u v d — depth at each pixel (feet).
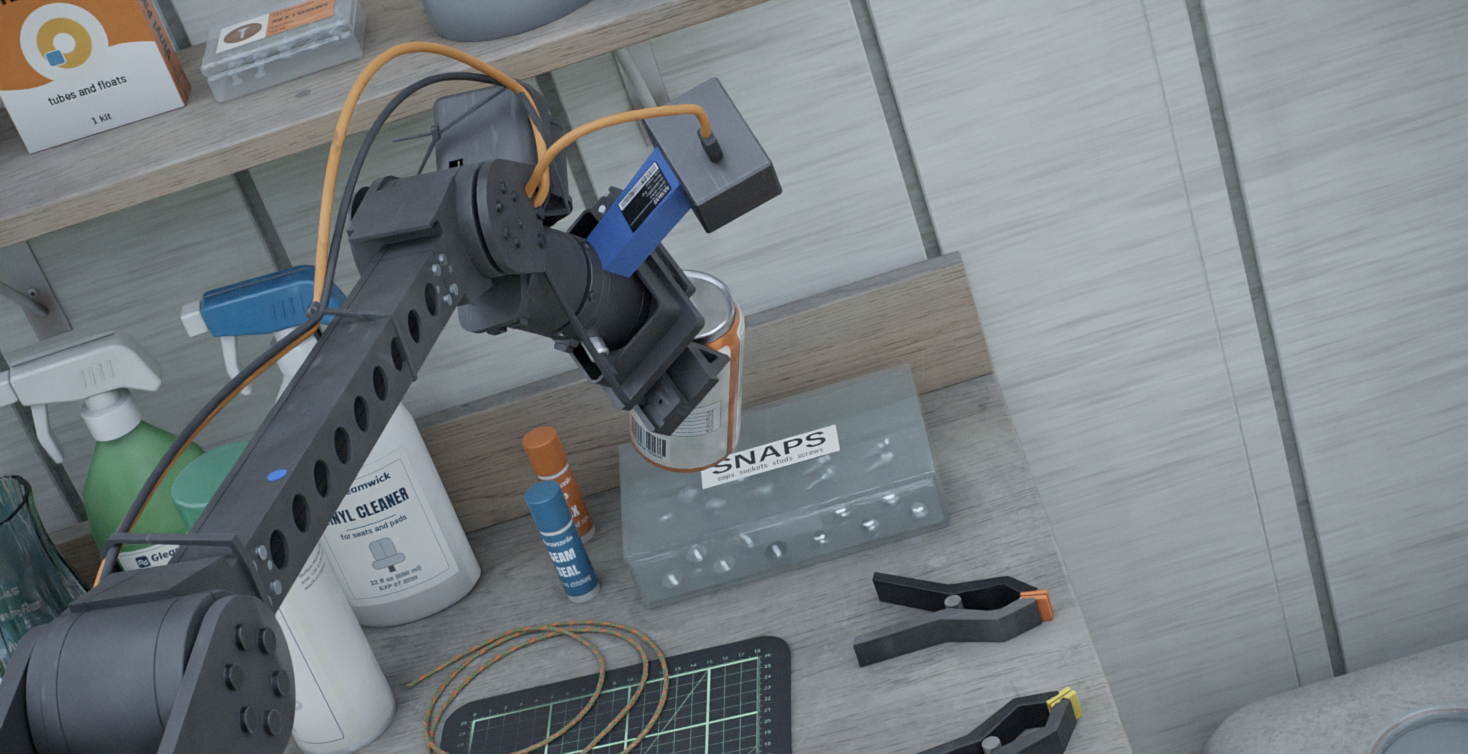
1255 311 5.604
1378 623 6.063
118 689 2.809
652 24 4.487
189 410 5.472
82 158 4.699
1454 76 5.297
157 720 2.796
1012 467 5.138
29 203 4.595
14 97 4.731
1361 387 5.696
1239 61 5.238
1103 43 5.190
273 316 4.967
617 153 5.231
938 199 5.351
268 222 5.285
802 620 4.928
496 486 5.494
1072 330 5.552
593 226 4.528
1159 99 5.269
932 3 5.112
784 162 5.275
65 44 4.677
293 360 5.010
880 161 5.292
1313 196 5.423
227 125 4.614
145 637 2.825
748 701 4.756
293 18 4.723
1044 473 5.748
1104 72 5.225
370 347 3.531
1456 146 5.387
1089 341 5.571
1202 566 5.927
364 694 4.985
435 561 5.271
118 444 5.070
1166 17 5.171
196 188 5.193
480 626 5.246
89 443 5.495
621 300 4.370
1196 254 5.475
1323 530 5.901
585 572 5.172
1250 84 5.268
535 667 5.067
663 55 5.123
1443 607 6.053
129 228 5.229
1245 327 5.585
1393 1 5.194
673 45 5.113
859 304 5.328
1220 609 5.999
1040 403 5.646
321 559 4.874
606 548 5.343
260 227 5.280
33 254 5.234
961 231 5.397
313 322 3.605
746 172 4.184
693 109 4.082
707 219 4.227
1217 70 5.248
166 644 2.808
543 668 5.056
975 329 5.384
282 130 4.536
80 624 2.883
